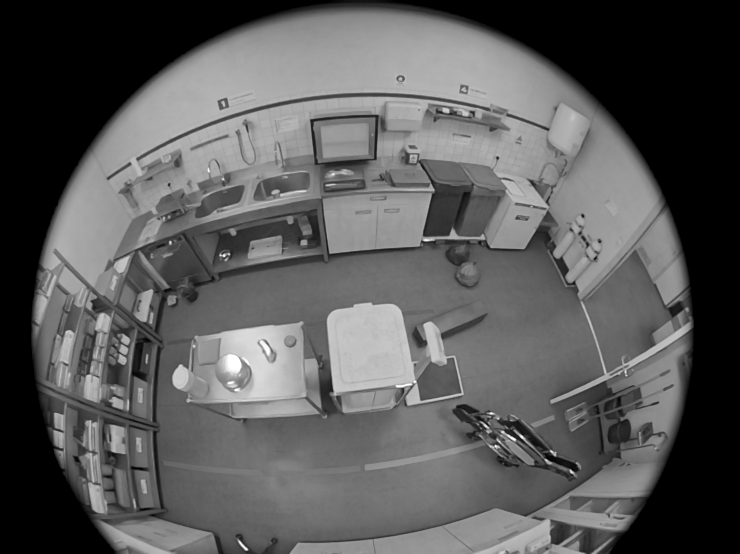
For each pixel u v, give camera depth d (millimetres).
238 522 1724
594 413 2075
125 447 1445
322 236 2424
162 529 1271
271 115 1639
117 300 1618
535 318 2559
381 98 1636
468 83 1420
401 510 1835
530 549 880
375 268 2773
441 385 2220
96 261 1558
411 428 2131
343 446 2070
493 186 2119
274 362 1470
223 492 1837
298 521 1778
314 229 2775
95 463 998
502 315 2566
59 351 948
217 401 1366
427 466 1993
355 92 1560
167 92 1001
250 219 2041
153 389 2083
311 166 2191
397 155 2260
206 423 2097
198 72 969
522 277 2783
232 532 1670
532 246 3016
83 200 1158
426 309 2581
